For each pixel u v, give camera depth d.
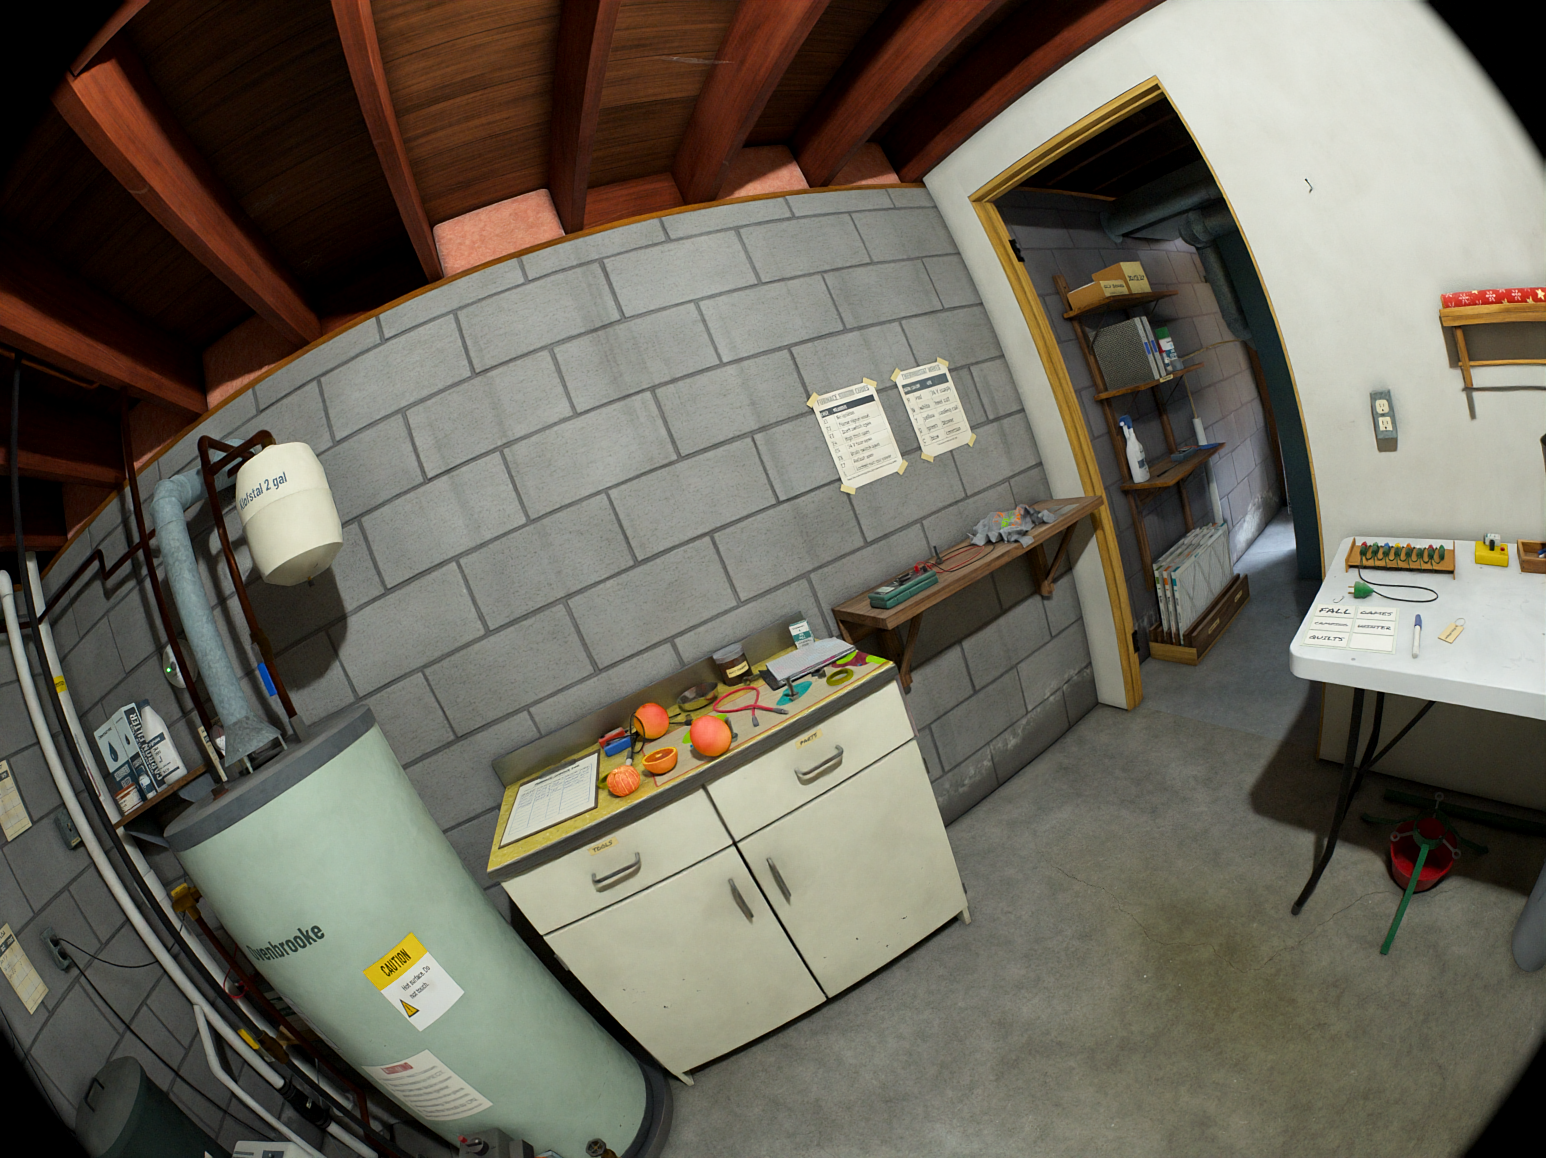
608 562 1.321
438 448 1.148
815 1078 0.999
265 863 0.536
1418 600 0.523
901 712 1.143
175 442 0.849
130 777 0.727
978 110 1.167
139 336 0.556
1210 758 1.403
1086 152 1.516
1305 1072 0.399
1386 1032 0.310
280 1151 0.328
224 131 0.349
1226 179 0.725
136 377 0.564
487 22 0.528
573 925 0.926
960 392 1.656
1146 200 1.807
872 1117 0.842
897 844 1.171
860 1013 1.160
